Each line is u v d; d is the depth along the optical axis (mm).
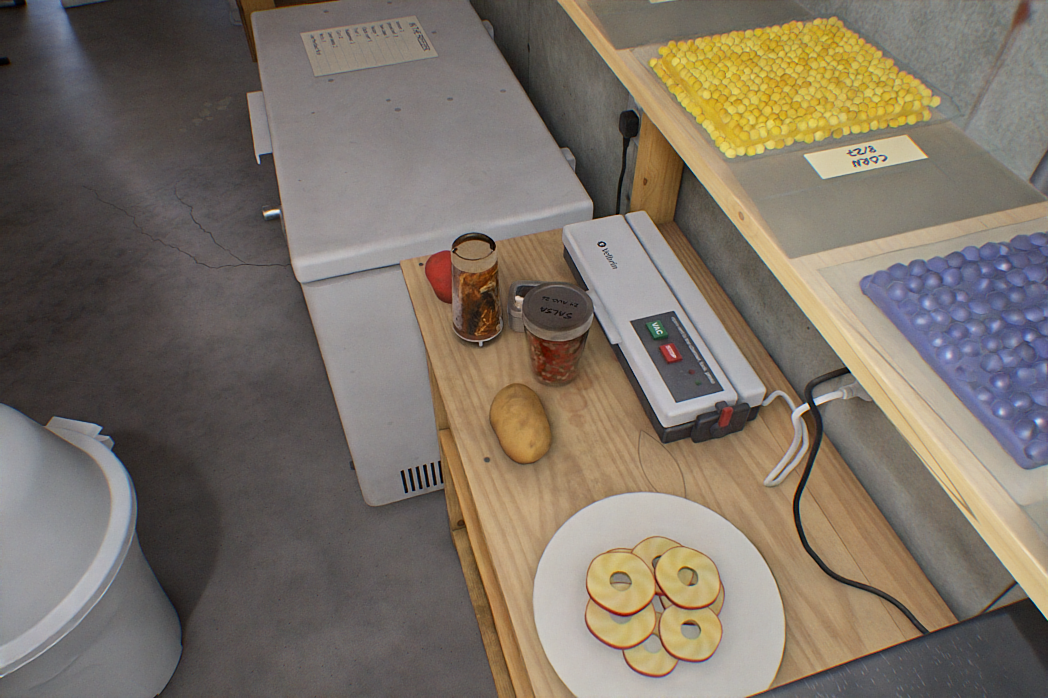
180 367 2208
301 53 1723
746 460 931
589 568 808
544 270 1162
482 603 1642
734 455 936
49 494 1170
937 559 816
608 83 1392
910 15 686
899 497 854
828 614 802
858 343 427
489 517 878
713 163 544
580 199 1362
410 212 1336
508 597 814
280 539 1841
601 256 1075
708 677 753
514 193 1374
